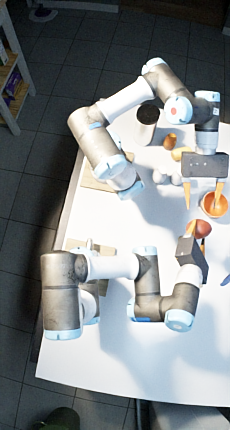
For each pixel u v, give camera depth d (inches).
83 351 34.87
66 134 74.66
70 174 71.73
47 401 57.87
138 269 23.81
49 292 19.94
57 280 20.03
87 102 77.31
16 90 68.84
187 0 91.00
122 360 34.57
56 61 81.60
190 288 22.79
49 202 69.90
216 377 33.75
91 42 83.76
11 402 57.55
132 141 42.29
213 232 38.81
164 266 37.67
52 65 81.18
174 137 39.00
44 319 19.95
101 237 38.66
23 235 67.83
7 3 91.11
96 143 23.14
